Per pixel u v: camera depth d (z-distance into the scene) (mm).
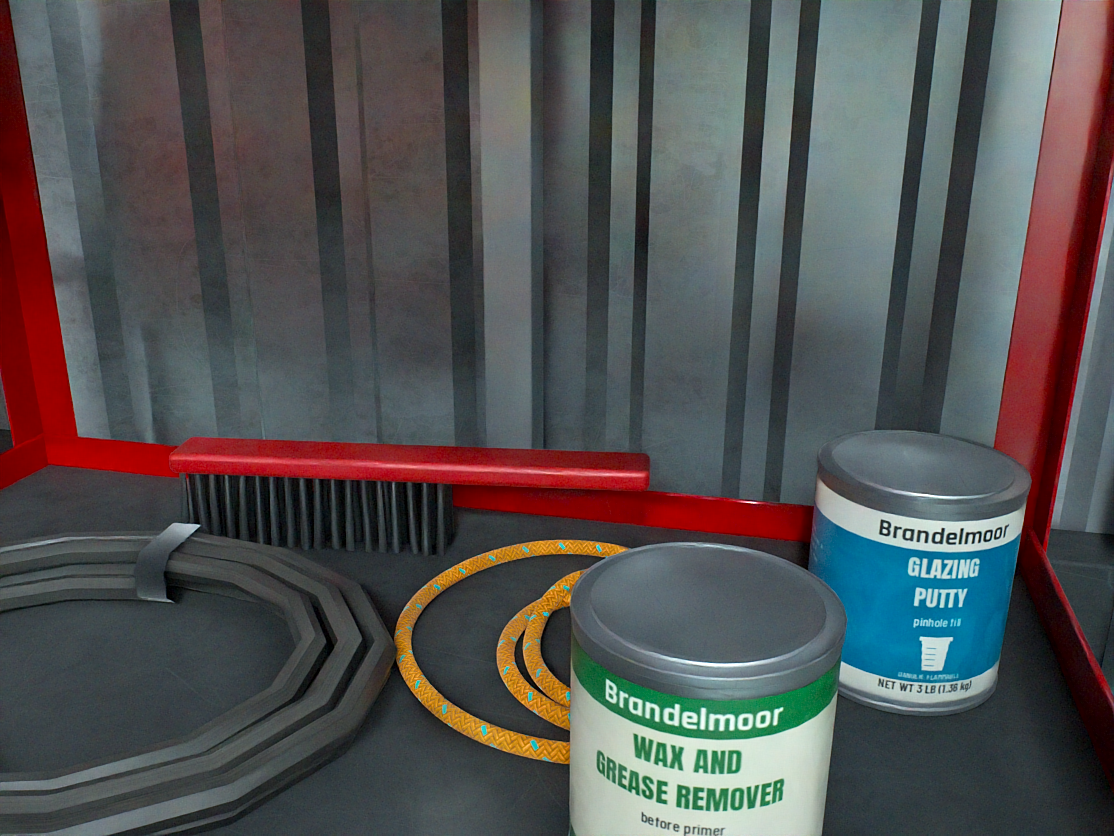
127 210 1000
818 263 863
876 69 804
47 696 558
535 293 826
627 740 381
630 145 889
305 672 531
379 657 545
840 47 805
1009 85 786
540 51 781
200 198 986
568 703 541
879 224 841
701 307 898
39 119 991
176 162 971
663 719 370
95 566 671
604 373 960
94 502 806
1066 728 533
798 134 846
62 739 522
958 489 528
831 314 874
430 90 892
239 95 935
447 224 928
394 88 899
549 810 473
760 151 864
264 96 930
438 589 660
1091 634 839
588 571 435
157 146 971
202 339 1028
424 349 974
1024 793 485
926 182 843
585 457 709
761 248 892
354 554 722
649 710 371
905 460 566
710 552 451
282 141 940
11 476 842
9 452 838
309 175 944
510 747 508
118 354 1077
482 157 788
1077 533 874
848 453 573
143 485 839
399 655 581
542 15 778
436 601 659
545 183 895
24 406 856
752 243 888
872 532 523
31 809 430
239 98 936
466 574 684
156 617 638
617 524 770
